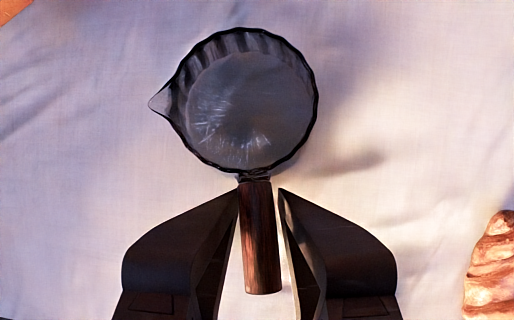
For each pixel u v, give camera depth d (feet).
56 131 0.619
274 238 0.420
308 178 0.584
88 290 0.690
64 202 0.650
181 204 0.621
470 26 0.485
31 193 0.656
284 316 0.648
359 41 0.519
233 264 0.635
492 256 0.501
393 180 0.566
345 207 0.587
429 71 0.513
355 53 0.525
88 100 0.597
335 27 0.519
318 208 0.355
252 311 0.653
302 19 0.523
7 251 0.701
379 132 0.551
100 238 0.657
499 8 0.473
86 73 0.586
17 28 0.579
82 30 0.568
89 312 0.704
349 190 0.580
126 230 0.646
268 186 0.423
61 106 0.606
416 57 0.511
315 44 0.531
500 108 0.508
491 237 0.507
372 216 0.585
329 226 0.298
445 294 0.600
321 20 0.519
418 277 0.599
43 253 0.686
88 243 0.663
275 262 0.417
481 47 0.490
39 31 0.576
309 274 0.359
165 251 0.254
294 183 0.589
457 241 0.573
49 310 0.722
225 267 0.396
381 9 0.500
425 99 0.526
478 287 0.520
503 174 0.533
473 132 0.525
